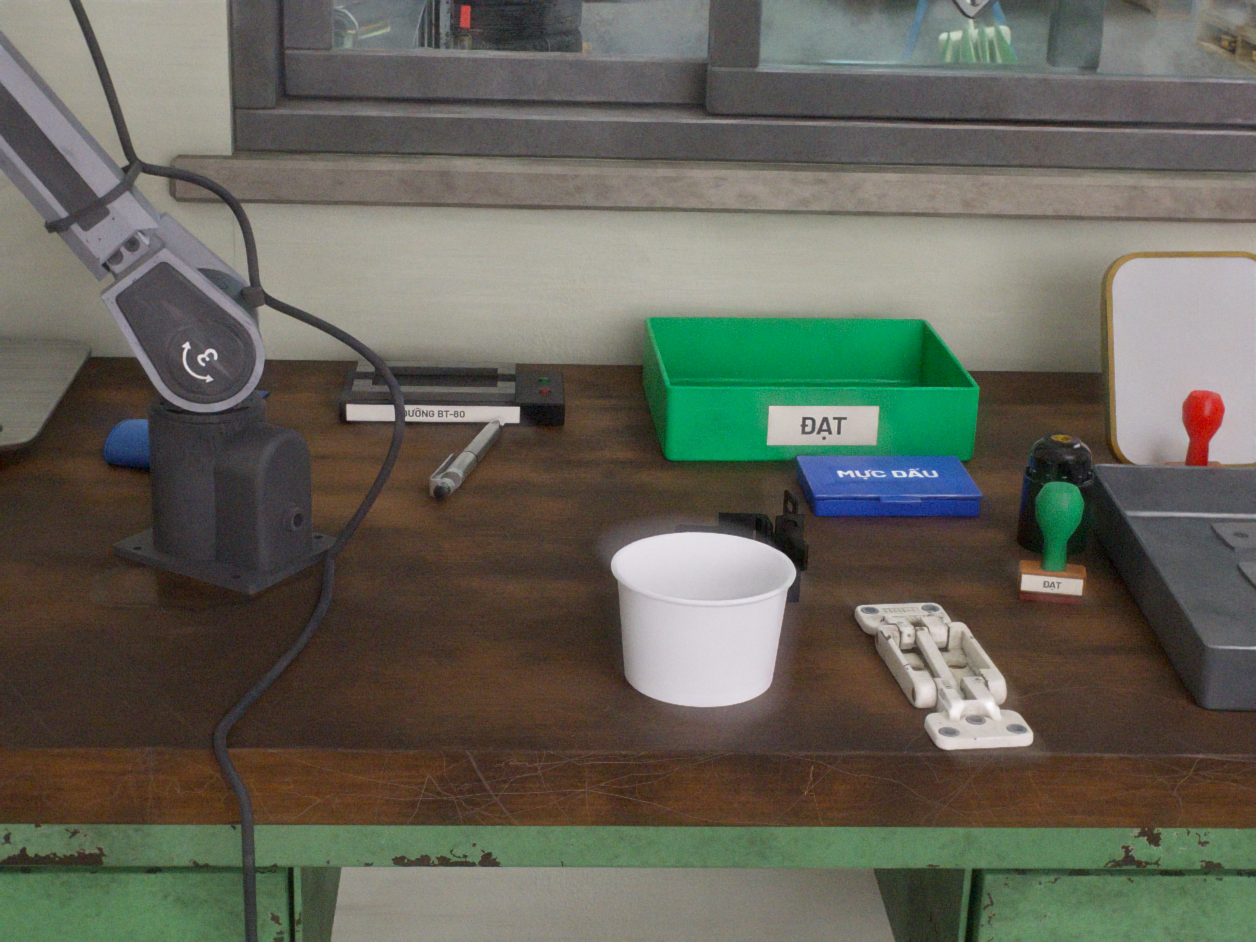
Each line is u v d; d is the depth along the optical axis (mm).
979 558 1213
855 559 1206
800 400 1342
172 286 1096
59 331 1516
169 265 1093
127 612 1106
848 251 1524
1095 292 1544
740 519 1127
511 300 1525
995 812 999
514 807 986
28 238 1492
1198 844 1045
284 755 971
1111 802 1000
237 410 1146
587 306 1529
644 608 1013
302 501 1163
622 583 1018
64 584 1138
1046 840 1040
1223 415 1304
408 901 1689
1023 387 1521
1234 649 1024
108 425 1381
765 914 1709
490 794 983
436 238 1506
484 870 1683
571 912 1700
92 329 1517
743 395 1337
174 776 972
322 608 1104
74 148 1084
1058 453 1205
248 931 973
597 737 991
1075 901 1053
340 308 1520
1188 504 1275
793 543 1132
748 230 1515
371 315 1523
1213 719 1029
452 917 1696
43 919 1028
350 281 1514
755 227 1515
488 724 999
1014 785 995
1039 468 1211
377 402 1396
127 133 1127
